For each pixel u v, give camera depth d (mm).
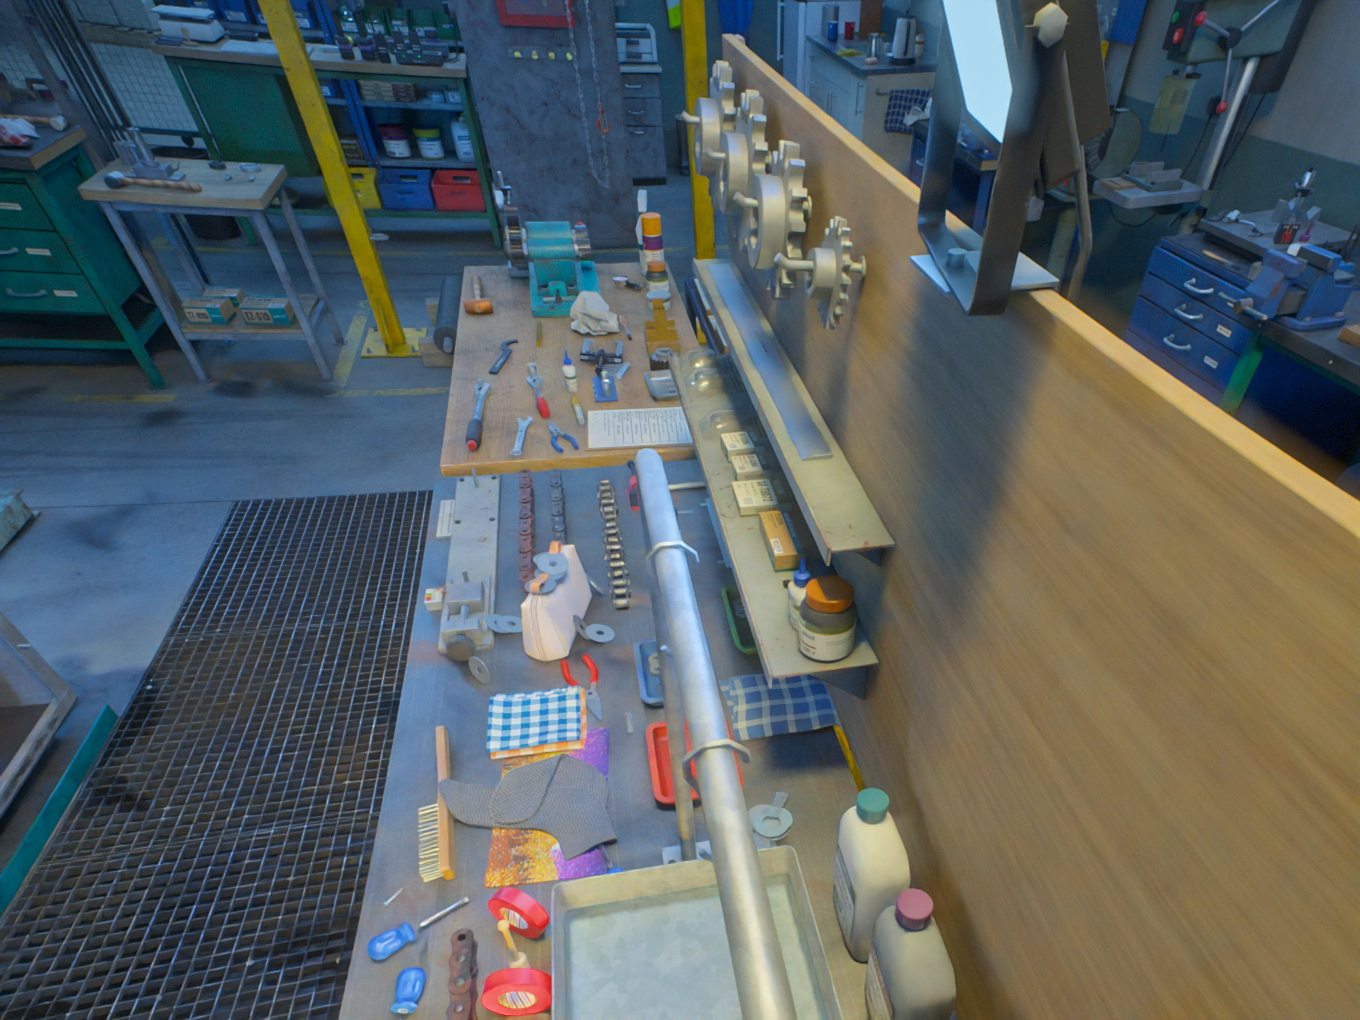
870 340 929
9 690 2427
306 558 3189
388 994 1001
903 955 826
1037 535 618
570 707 1351
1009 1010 804
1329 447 3169
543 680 1413
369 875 1122
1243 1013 478
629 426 2123
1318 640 389
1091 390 532
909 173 5204
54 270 3857
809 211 1095
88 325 4159
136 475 3592
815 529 960
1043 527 608
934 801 924
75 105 4249
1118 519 519
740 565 1216
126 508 3404
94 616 2905
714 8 7246
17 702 2457
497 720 1323
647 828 1180
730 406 1615
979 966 864
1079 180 540
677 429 2115
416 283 5457
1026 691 668
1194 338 3062
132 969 1975
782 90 1162
